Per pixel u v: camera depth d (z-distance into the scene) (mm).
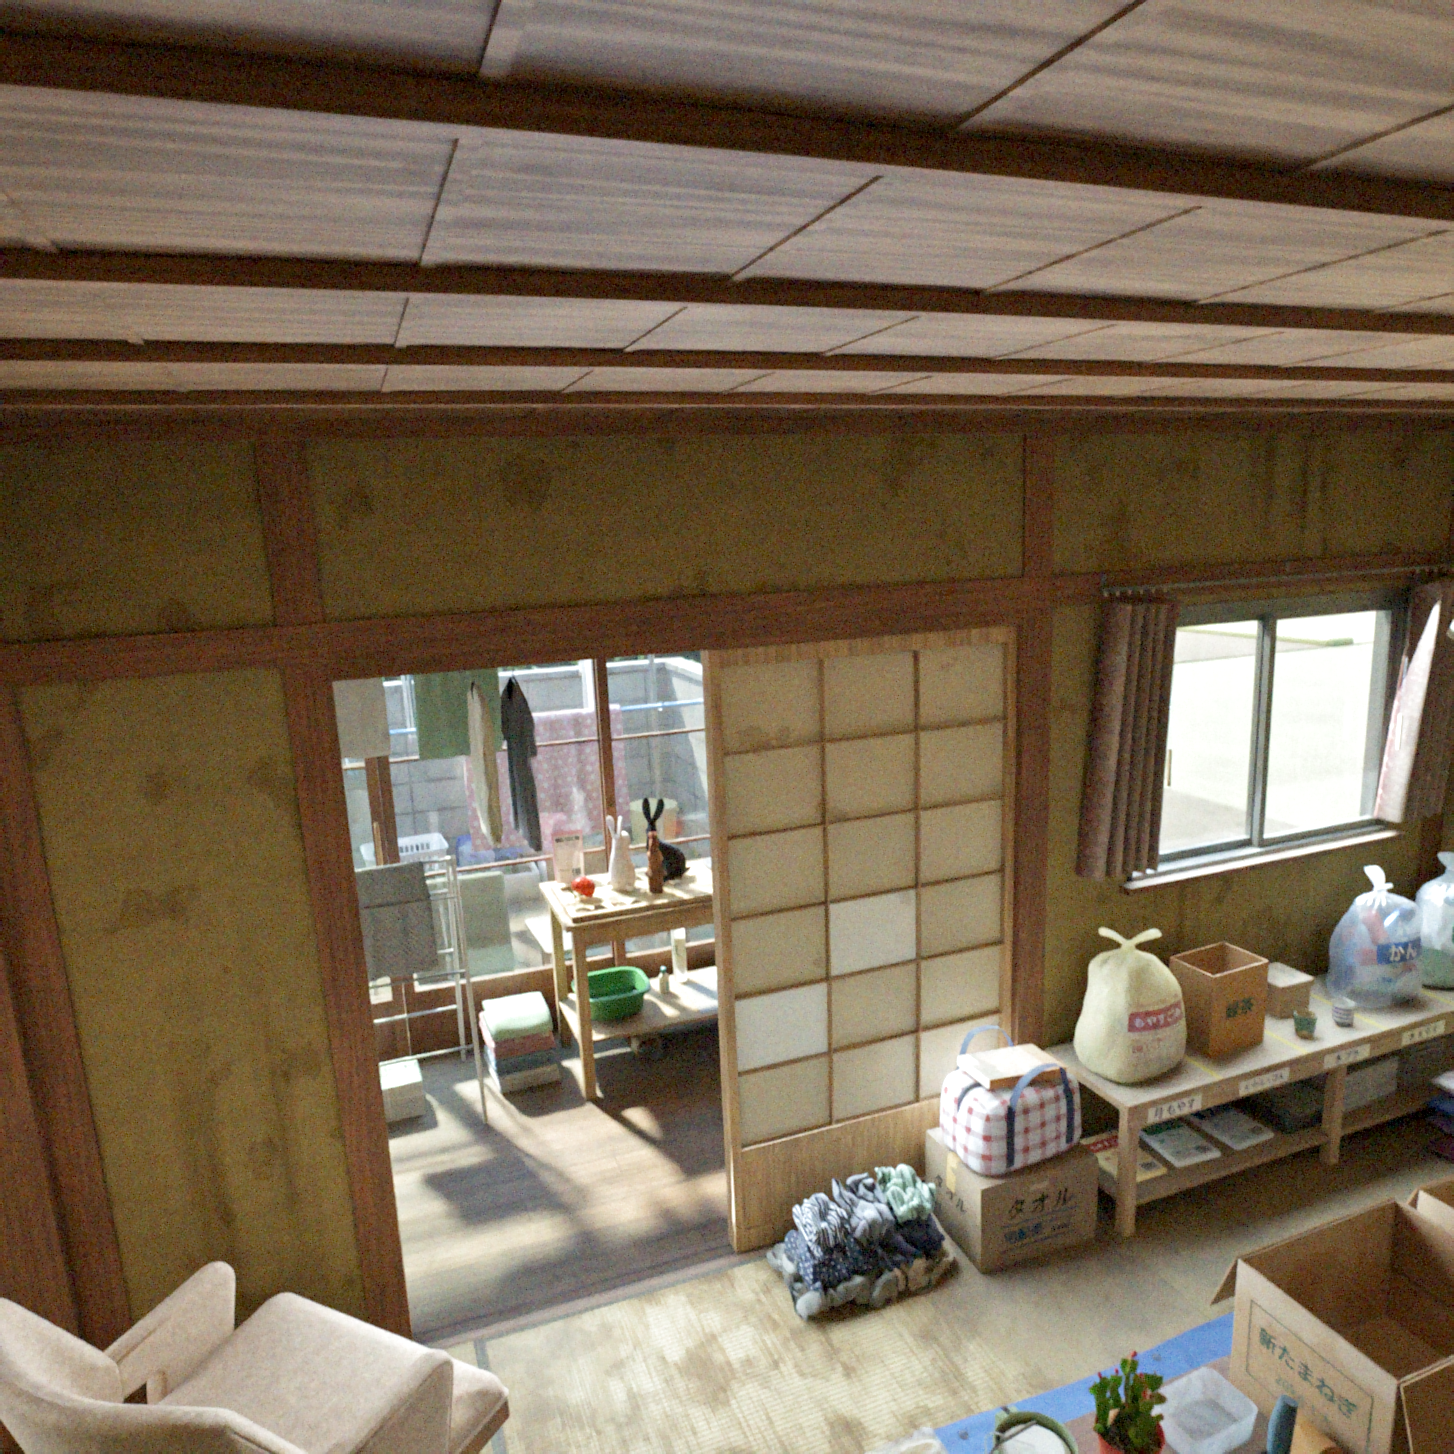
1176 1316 2721
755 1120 3006
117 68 559
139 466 2145
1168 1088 3007
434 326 1331
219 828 2318
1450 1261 1832
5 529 2080
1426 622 3461
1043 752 3084
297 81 590
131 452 2136
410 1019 4230
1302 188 857
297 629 2294
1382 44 621
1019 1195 2907
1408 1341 1908
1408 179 882
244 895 2361
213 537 2217
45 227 862
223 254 964
